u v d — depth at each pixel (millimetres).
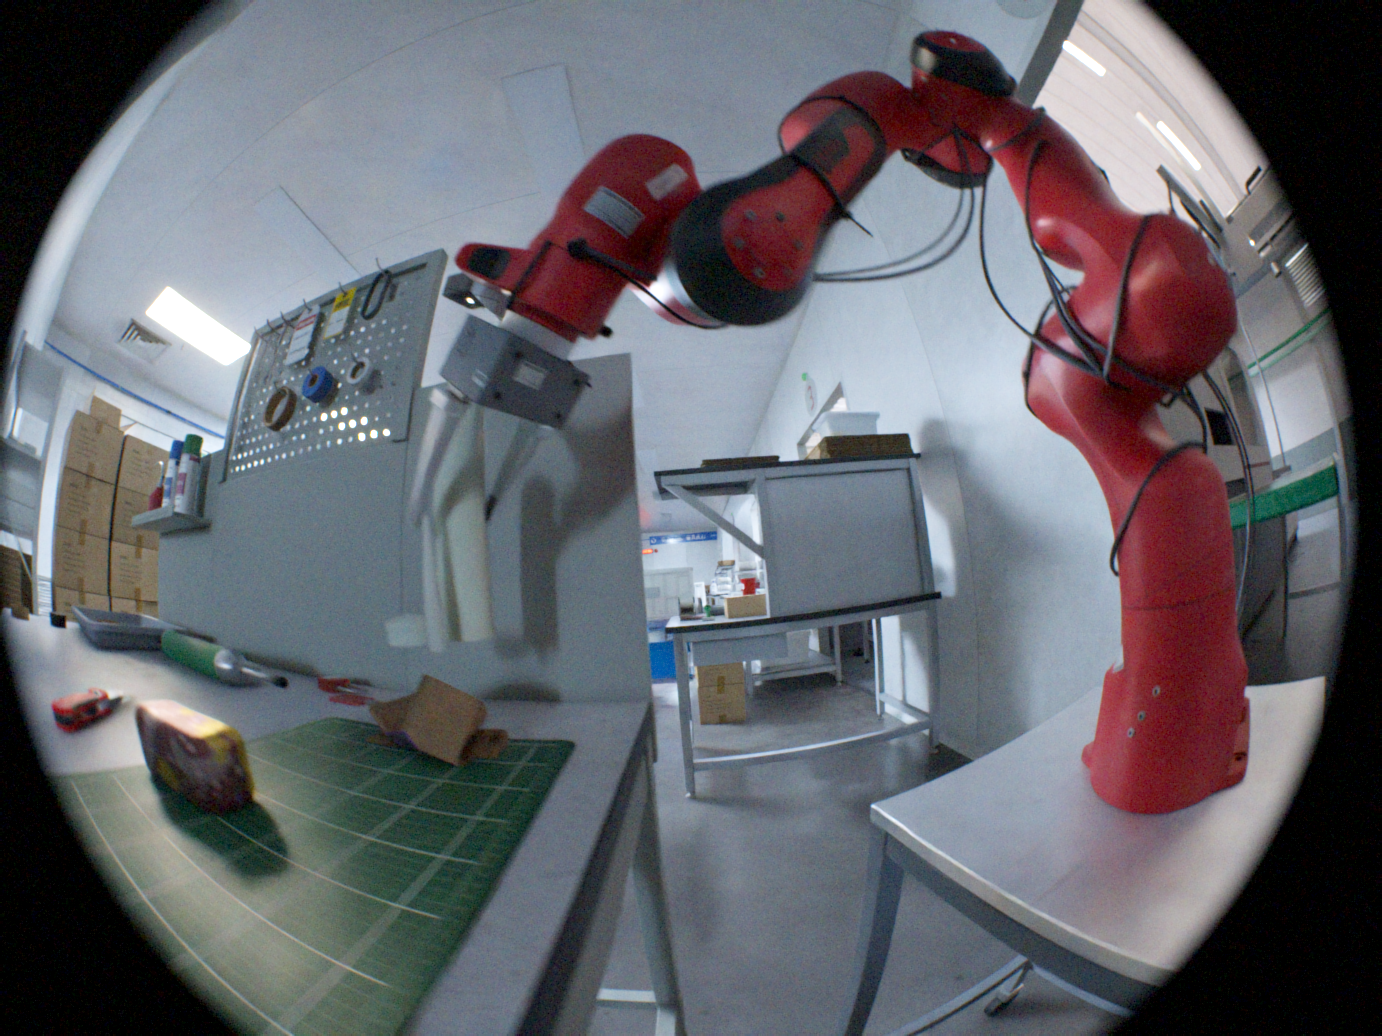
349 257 2035
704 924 732
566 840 184
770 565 1705
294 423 631
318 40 524
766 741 2121
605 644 534
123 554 763
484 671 530
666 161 261
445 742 278
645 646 532
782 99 1455
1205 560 110
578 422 593
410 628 310
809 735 2109
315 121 975
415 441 600
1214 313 75
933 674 1580
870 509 1773
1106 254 146
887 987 381
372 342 653
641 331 3608
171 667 312
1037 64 429
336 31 537
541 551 560
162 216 729
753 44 1138
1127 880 59
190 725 110
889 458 1768
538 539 563
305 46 508
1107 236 141
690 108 1532
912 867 205
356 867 114
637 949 640
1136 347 147
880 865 243
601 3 888
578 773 284
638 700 518
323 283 2163
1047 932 72
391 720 316
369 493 587
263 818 117
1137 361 152
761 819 1282
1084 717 271
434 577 307
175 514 479
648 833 442
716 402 5229
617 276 293
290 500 593
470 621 339
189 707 215
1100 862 89
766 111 1540
